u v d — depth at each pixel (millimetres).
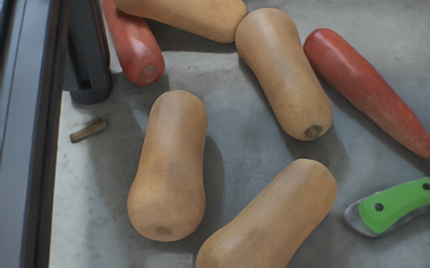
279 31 545
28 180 259
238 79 585
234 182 518
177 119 498
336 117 557
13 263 236
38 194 269
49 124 308
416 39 616
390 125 527
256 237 427
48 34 312
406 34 621
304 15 637
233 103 568
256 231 431
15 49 317
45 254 273
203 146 507
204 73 590
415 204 490
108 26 604
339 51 553
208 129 550
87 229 492
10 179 259
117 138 545
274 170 524
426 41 615
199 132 503
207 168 526
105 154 535
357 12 640
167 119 498
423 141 515
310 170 470
